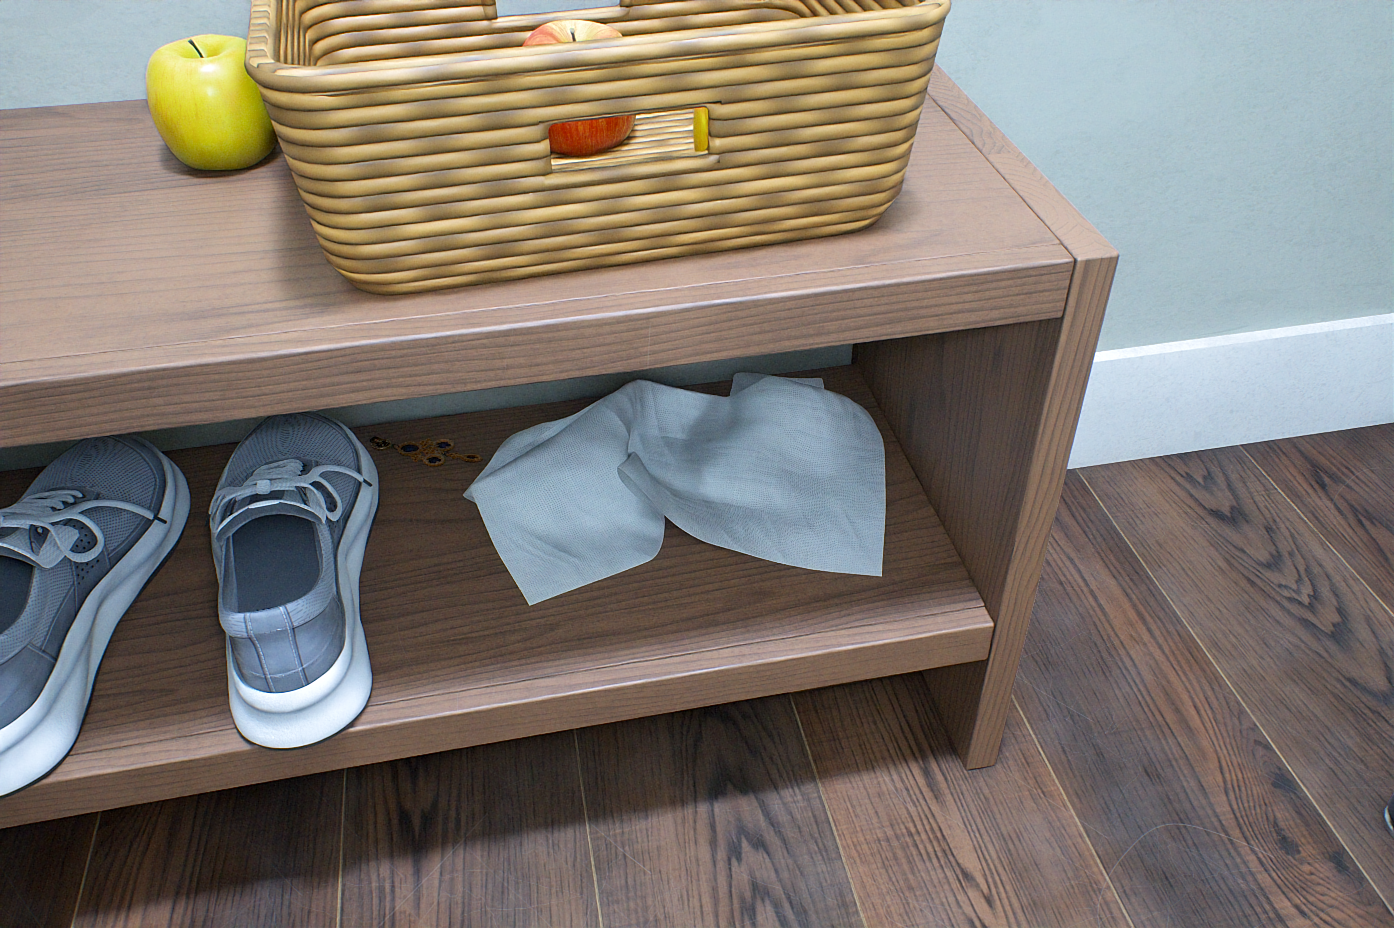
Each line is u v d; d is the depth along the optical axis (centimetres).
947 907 83.4
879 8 65.2
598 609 82.9
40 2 76.4
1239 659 100.9
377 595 84.3
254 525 86.2
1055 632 103.4
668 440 97.1
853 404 97.7
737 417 96.1
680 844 87.5
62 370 55.8
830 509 90.7
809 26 55.5
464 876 85.7
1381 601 106.0
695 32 54.6
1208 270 109.8
